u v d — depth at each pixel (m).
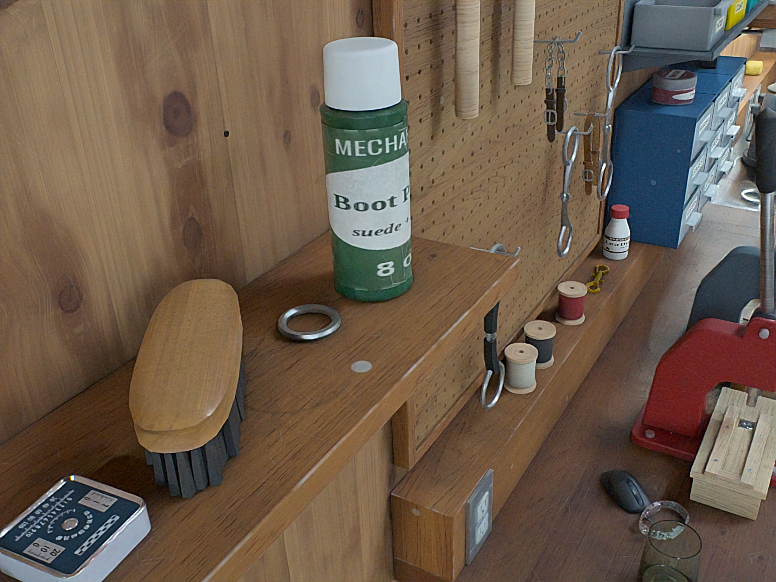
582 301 1.356
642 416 1.299
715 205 2.079
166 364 0.466
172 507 0.442
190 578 0.397
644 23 1.440
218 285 0.551
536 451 1.248
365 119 0.562
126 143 0.534
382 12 0.741
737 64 1.816
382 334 0.593
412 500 1.011
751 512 1.109
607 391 1.389
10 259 0.477
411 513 1.020
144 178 0.555
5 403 0.496
